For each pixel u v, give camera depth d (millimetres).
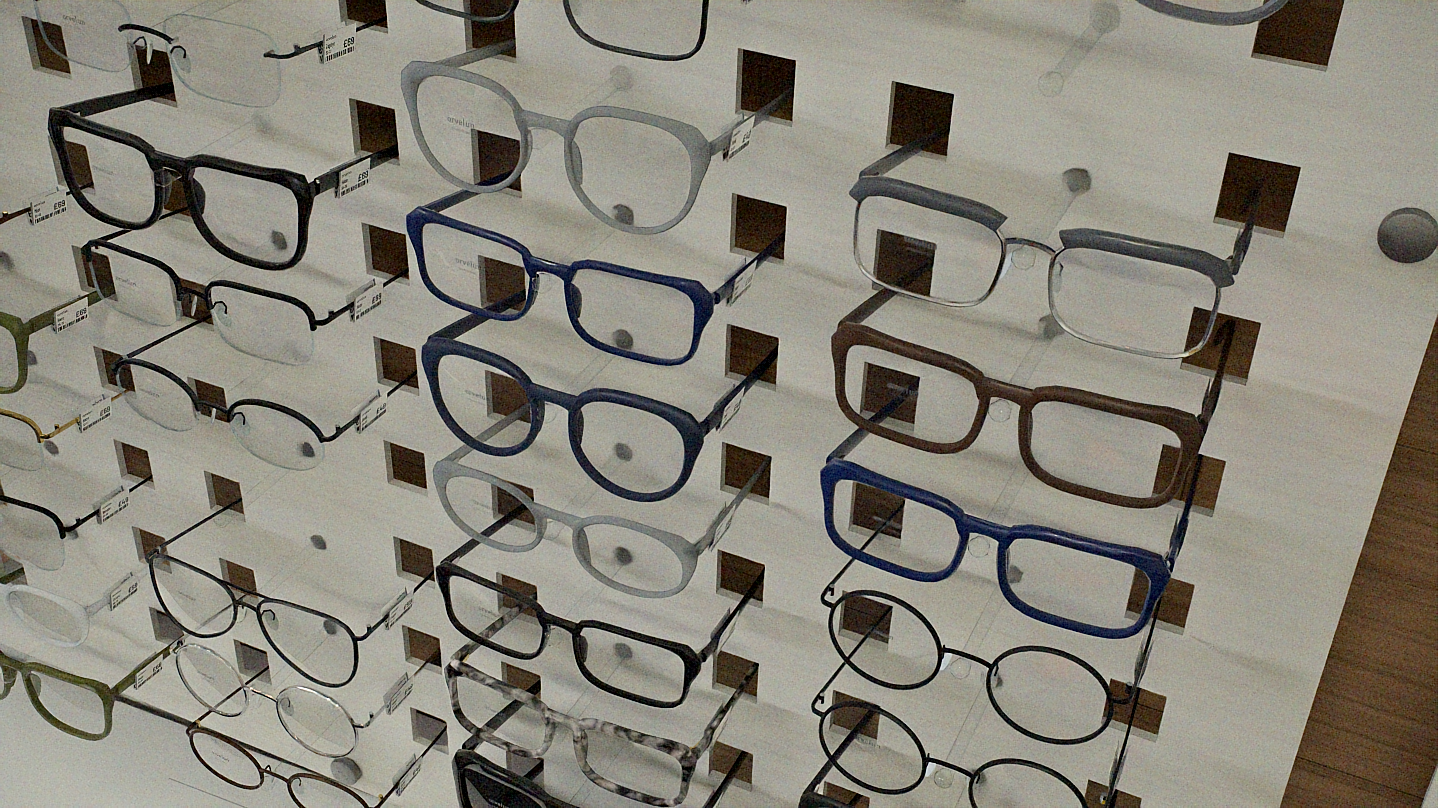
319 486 868
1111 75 572
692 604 792
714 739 783
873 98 616
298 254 701
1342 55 536
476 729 816
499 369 683
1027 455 590
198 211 713
